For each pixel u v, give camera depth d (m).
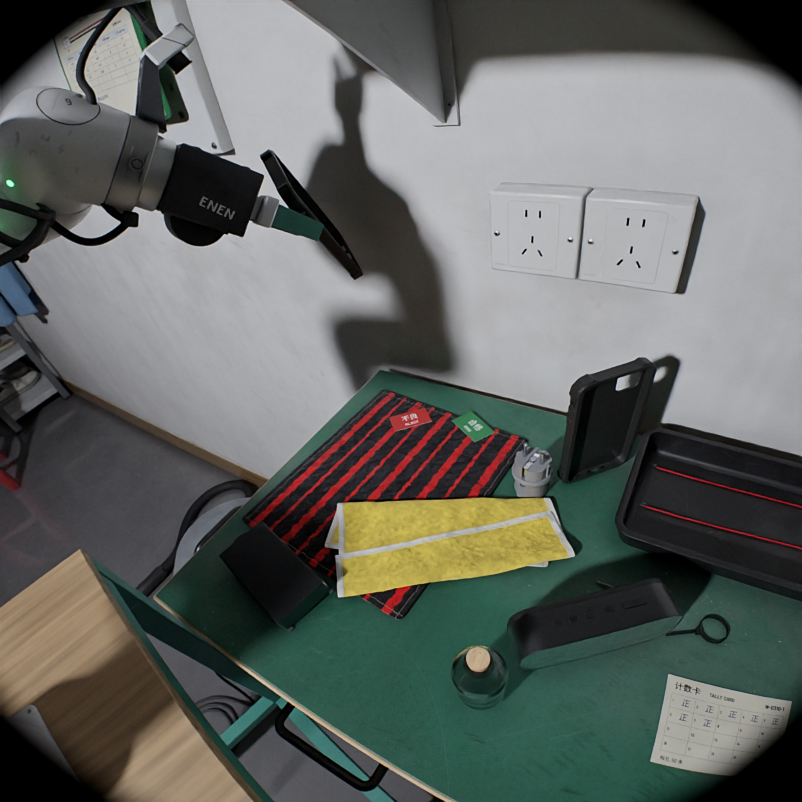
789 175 0.298
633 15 0.278
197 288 0.858
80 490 1.657
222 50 0.466
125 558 1.389
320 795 0.846
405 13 0.314
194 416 1.411
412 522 0.466
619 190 0.368
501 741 0.314
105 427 1.943
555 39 0.318
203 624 0.420
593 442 0.461
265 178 0.576
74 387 2.104
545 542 0.431
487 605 0.400
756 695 0.300
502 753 0.307
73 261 1.091
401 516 0.472
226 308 0.854
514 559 0.421
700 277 0.390
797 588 0.328
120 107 0.544
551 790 0.282
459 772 0.301
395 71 0.327
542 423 0.562
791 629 0.332
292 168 0.542
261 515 0.510
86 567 0.465
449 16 0.341
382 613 0.408
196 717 0.356
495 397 0.643
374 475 0.531
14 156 0.250
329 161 0.509
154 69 0.284
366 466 0.544
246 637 0.405
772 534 0.399
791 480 0.428
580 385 0.384
